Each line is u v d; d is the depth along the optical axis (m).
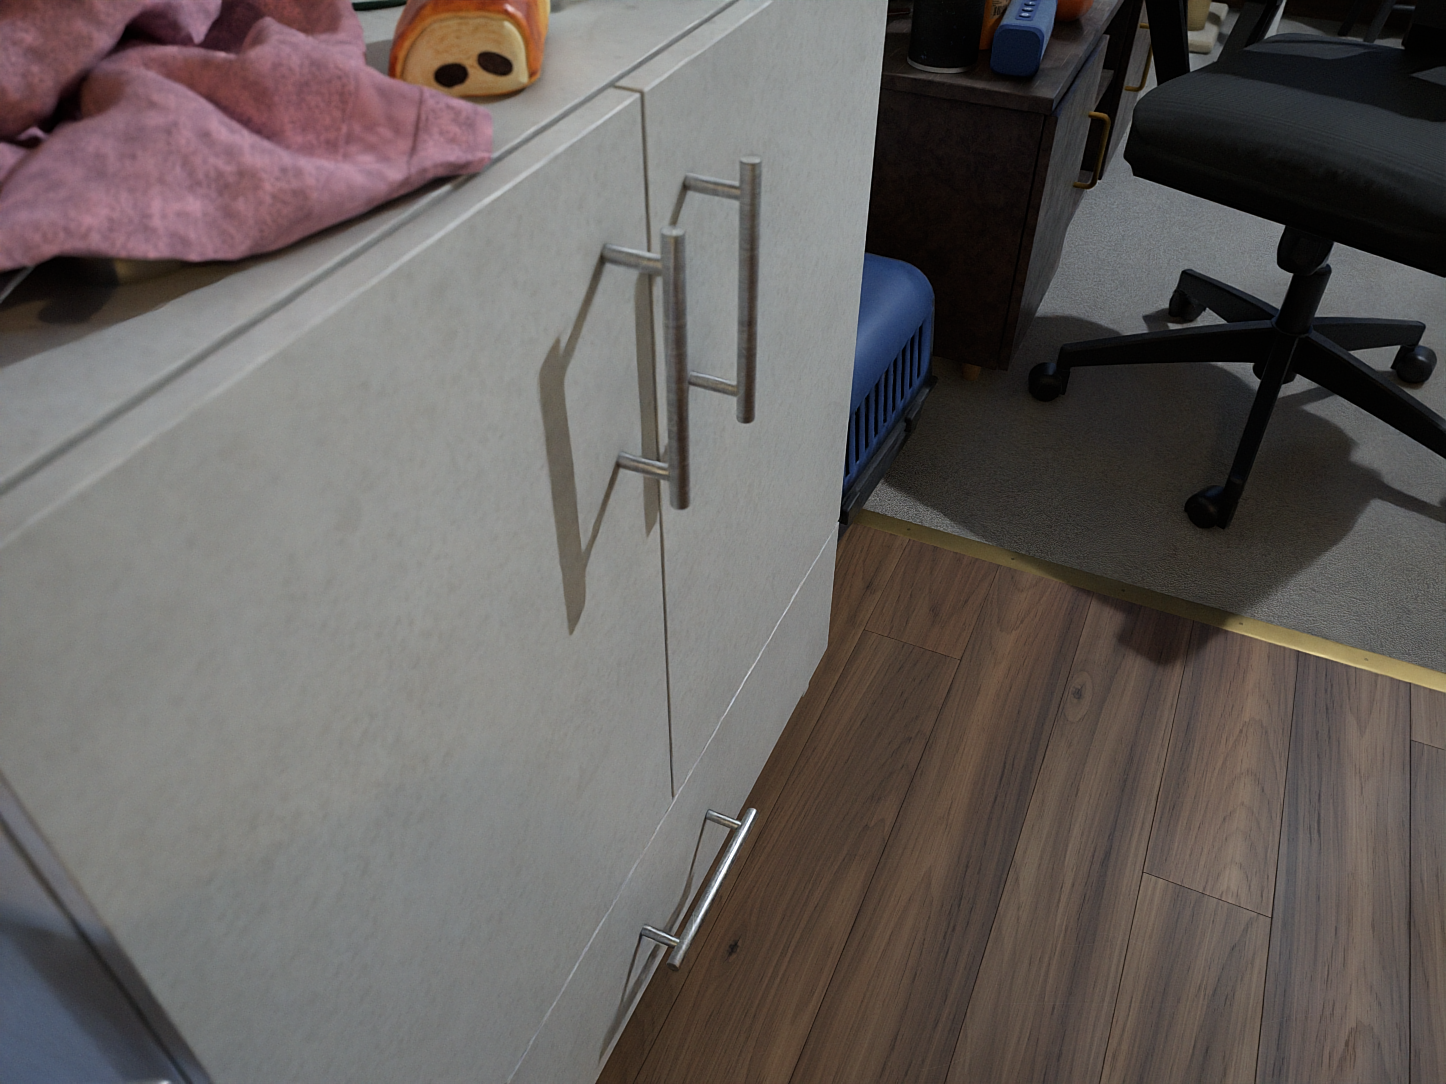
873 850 1.222
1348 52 1.613
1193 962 1.126
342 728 0.467
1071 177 1.875
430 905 0.584
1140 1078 1.040
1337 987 1.107
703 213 0.655
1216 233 2.326
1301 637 1.461
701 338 0.706
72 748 0.340
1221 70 1.585
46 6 0.413
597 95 0.549
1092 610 1.499
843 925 1.155
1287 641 1.456
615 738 0.765
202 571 0.369
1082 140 1.871
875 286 1.543
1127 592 1.524
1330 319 1.754
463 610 0.530
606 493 0.641
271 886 0.452
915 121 1.633
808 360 0.932
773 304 0.812
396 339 0.428
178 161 0.378
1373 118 1.415
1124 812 1.259
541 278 0.511
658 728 0.843
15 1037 0.582
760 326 0.800
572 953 0.808
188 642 0.372
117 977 0.409
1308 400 1.870
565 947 0.791
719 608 0.899
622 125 0.539
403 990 0.583
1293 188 1.365
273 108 0.436
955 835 1.236
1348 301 2.117
